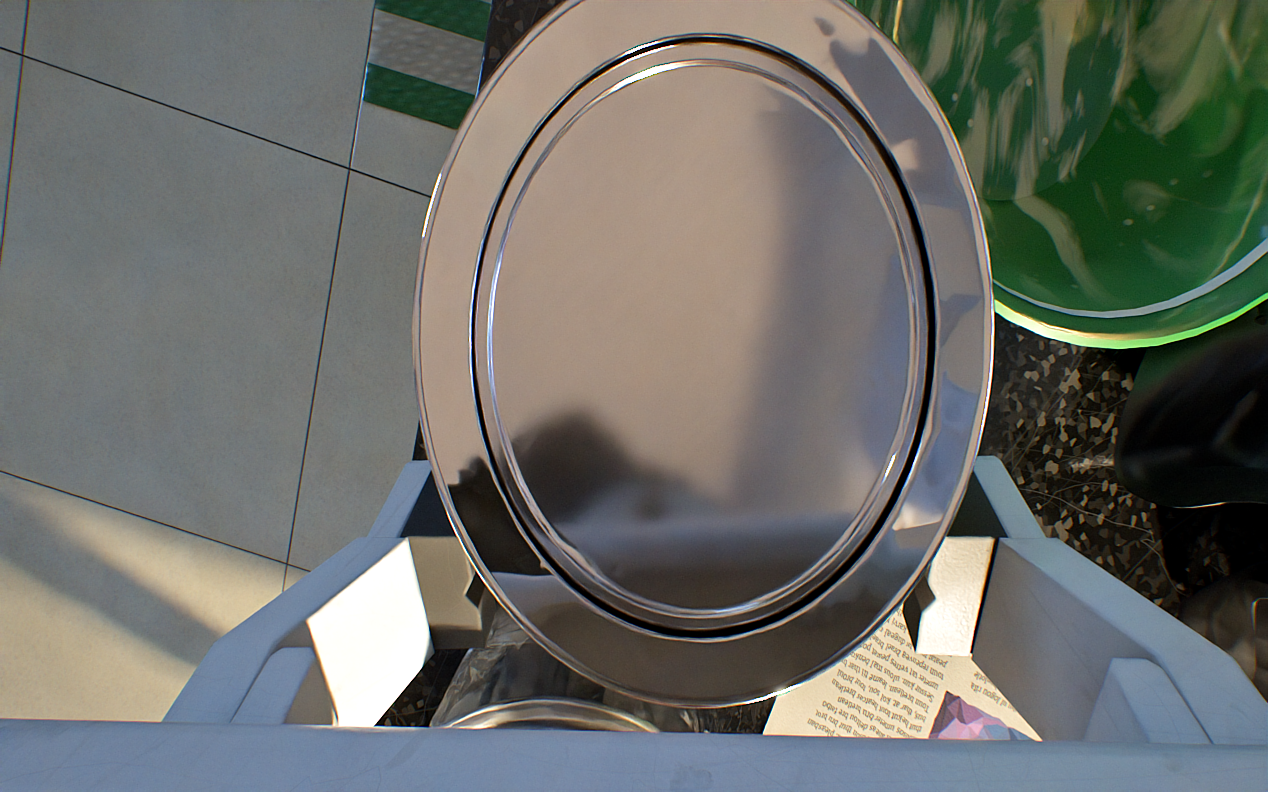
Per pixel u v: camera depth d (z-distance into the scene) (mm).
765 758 54
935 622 91
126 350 1109
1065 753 53
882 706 224
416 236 1094
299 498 1135
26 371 1112
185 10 1058
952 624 91
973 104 195
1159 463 209
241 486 1132
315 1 1058
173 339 1108
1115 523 219
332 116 1075
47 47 1062
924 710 224
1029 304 150
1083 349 213
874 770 52
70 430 1121
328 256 1096
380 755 55
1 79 1066
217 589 1149
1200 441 211
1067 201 190
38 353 1109
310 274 1099
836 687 223
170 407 1119
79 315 1103
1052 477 217
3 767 56
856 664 222
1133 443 206
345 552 87
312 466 1130
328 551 1144
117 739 58
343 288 1101
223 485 1132
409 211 1090
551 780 53
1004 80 194
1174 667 67
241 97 1071
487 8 1056
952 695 223
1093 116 195
